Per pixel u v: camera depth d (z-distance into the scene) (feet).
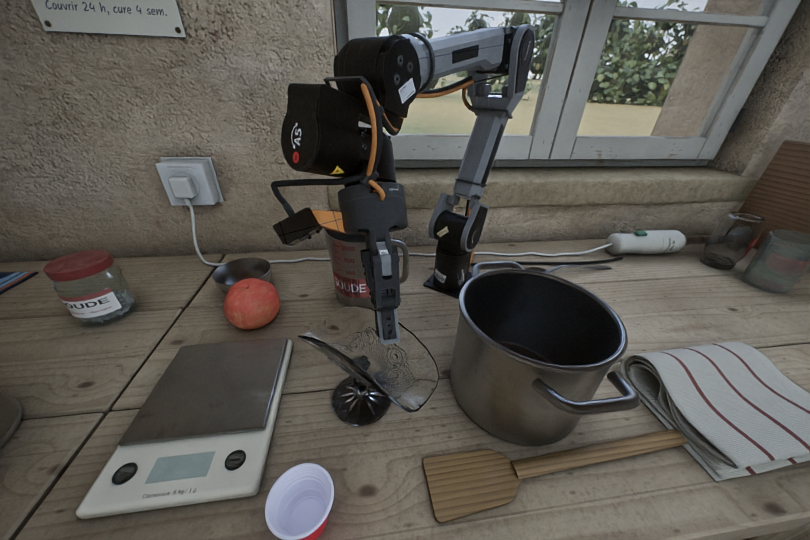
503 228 2.709
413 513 0.964
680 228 2.957
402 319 1.755
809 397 1.301
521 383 0.980
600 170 2.803
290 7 1.735
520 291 1.423
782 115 2.501
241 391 1.240
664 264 2.397
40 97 1.768
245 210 2.256
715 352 1.432
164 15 1.628
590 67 2.342
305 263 2.265
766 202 2.587
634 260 2.440
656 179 2.597
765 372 1.396
